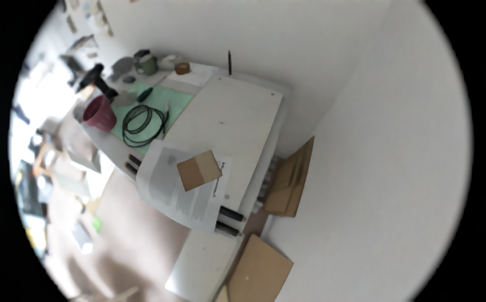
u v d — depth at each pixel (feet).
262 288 1.224
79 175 3.342
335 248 0.706
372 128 0.818
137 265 2.374
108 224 2.779
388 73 0.651
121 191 3.306
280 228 2.103
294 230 1.555
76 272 1.468
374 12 0.597
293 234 1.519
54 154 3.132
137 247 2.632
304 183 1.988
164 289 2.157
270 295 1.004
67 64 2.715
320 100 1.918
